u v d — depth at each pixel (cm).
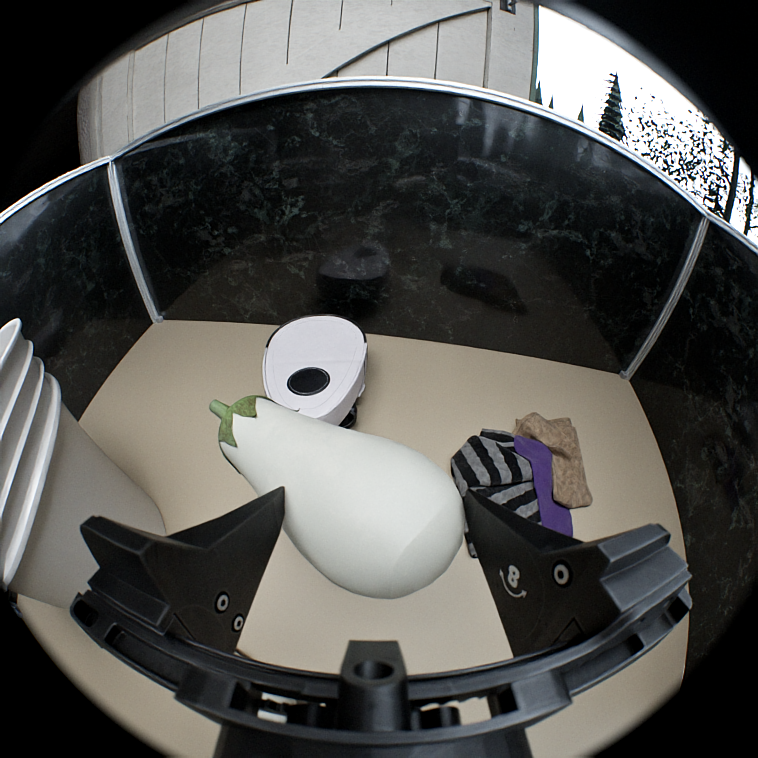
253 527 8.5
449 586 32.4
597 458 46.3
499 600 7.6
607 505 39.1
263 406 16.1
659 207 30.5
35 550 7.7
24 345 12.0
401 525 9.4
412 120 33.5
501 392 57.6
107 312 51.1
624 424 52.3
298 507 10.8
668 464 42.4
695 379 36.7
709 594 14.4
